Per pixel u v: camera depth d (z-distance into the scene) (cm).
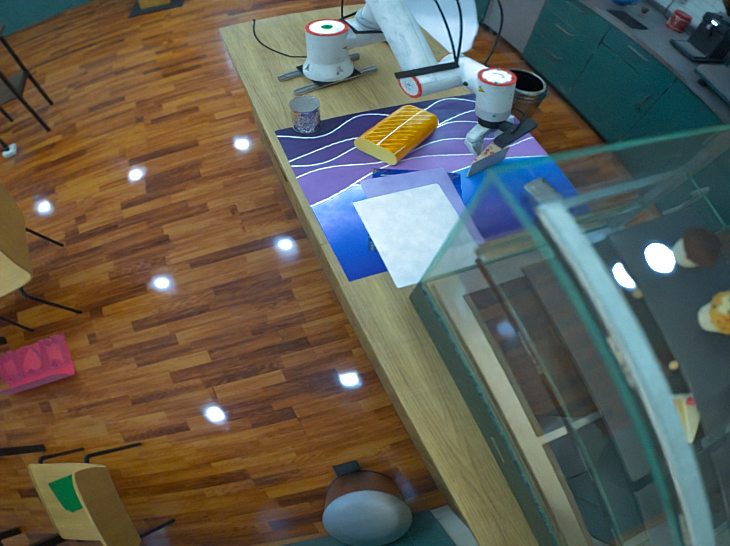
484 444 87.8
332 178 112.0
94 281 192.0
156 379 176.0
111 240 200.7
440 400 91.7
